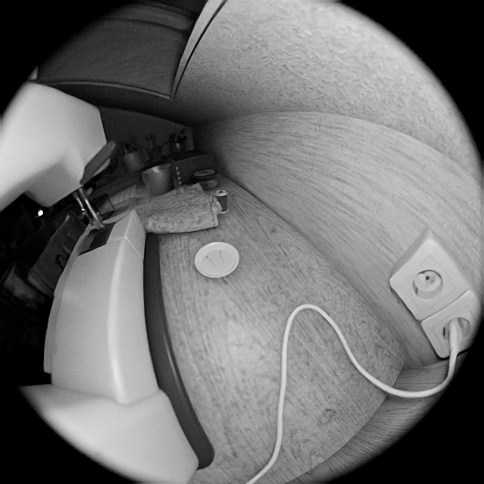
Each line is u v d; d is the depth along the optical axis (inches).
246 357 4.92
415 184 2.47
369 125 3.32
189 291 7.51
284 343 5.09
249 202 14.51
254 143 12.67
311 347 4.86
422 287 2.32
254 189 16.38
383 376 2.24
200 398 3.42
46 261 6.74
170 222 10.49
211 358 4.90
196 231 11.33
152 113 21.62
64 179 2.70
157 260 8.30
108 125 20.03
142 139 28.06
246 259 9.10
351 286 6.89
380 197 4.56
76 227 13.07
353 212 6.51
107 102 12.47
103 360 2.05
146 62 6.25
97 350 2.21
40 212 15.01
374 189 4.74
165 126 28.72
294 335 5.46
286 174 10.75
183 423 2.09
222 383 4.02
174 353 4.95
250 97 7.40
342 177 6.36
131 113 21.41
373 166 4.28
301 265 8.51
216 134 19.78
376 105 2.02
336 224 8.02
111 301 3.62
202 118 18.46
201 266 8.57
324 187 7.91
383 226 4.83
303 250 9.44
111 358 2.21
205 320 6.30
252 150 13.52
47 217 16.82
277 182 12.22
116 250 5.43
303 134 7.38
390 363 2.56
